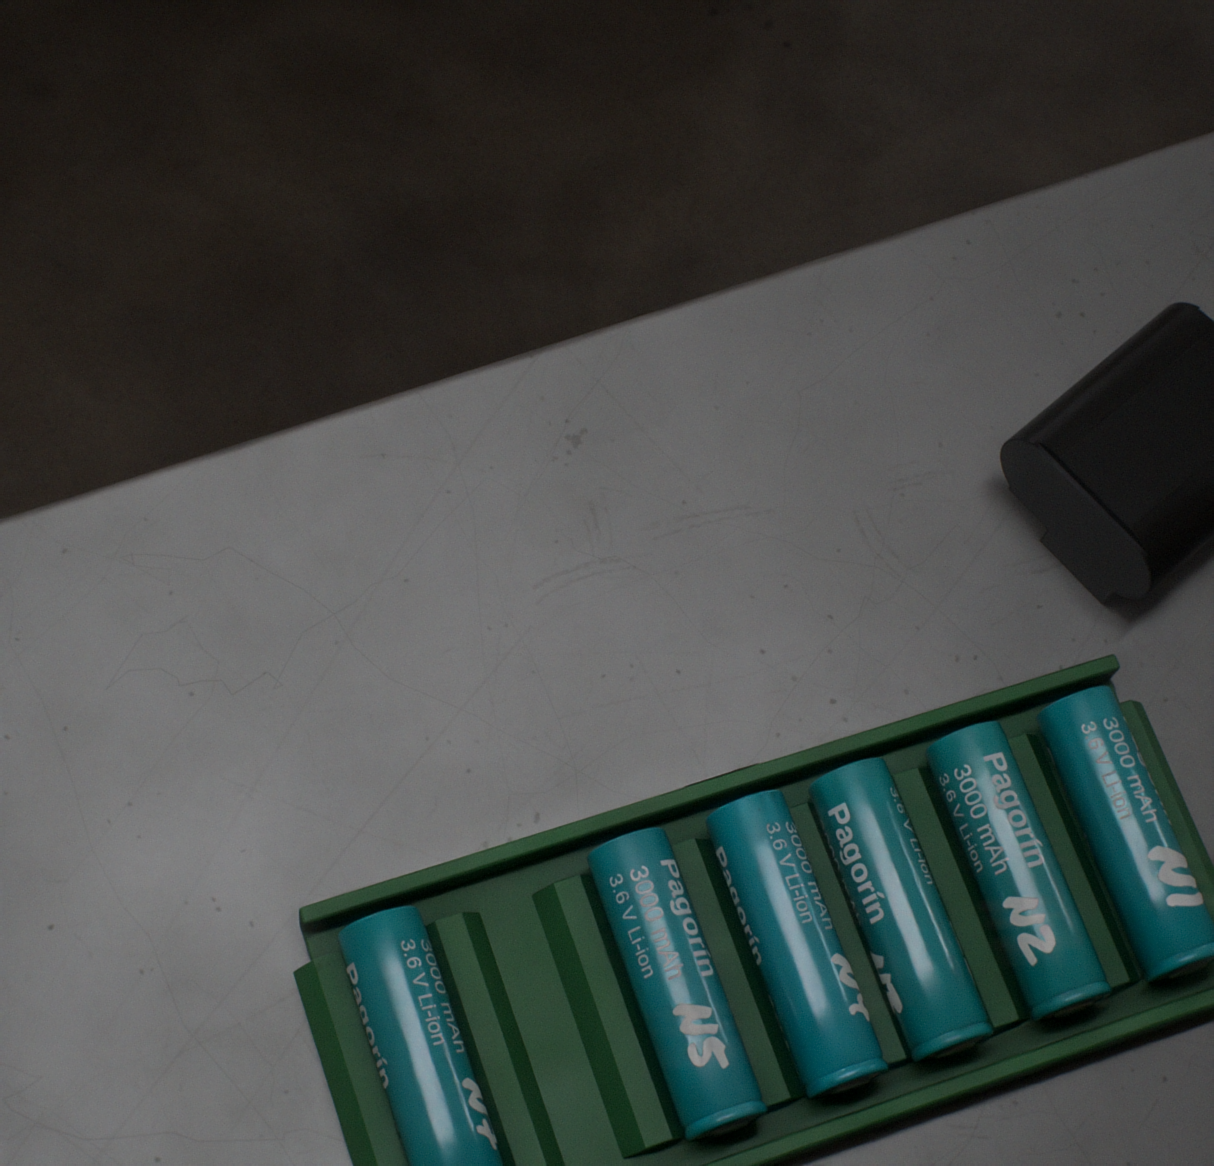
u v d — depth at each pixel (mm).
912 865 534
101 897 532
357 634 560
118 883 533
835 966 524
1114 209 624
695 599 573
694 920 527
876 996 535
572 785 553
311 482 571
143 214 1598
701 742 561
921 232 615
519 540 573
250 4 1663
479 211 1629
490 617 565
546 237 1629
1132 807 544
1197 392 570
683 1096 514
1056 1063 539
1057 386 604
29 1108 514
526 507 576
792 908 526
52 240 1584
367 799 546
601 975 529
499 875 540
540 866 542
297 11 1666
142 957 528
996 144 1697
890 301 607
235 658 554
